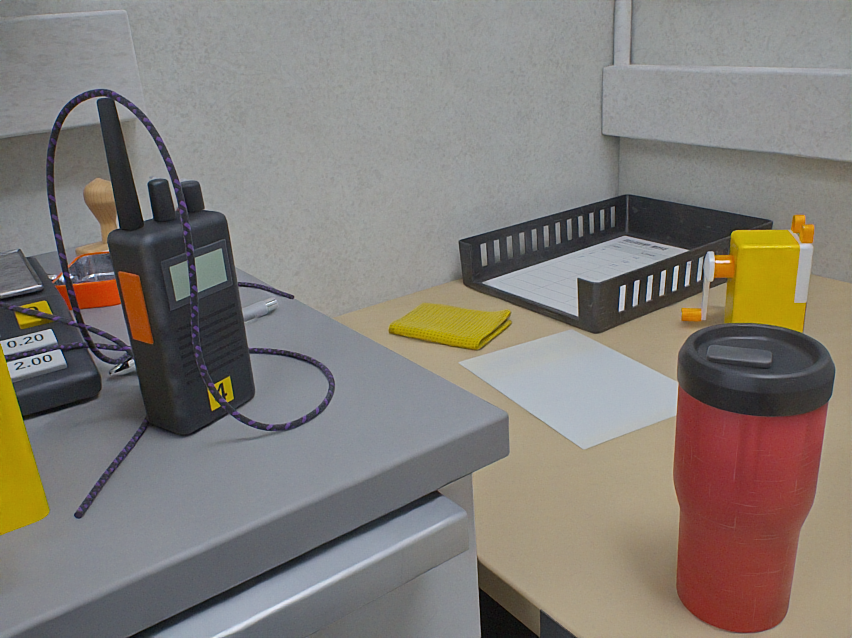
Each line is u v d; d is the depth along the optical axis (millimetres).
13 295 522
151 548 333
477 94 1057
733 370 414
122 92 751
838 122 914
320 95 923
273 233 936
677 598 506
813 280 1016
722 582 465
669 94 1091
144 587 320
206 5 821
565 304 983
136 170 824
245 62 861
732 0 1029
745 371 431
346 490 369
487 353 876
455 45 1015
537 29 1087
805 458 425
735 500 435
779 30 989
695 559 475
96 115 744
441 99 1025
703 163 1131
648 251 1157
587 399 758
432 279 1097
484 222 1125
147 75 805
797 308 829
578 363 833
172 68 818
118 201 381
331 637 410
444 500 408
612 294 893
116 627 318
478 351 882
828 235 1009
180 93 829
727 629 476
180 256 392
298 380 475
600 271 1090
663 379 785
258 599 349
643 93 1126
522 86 1098
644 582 522
